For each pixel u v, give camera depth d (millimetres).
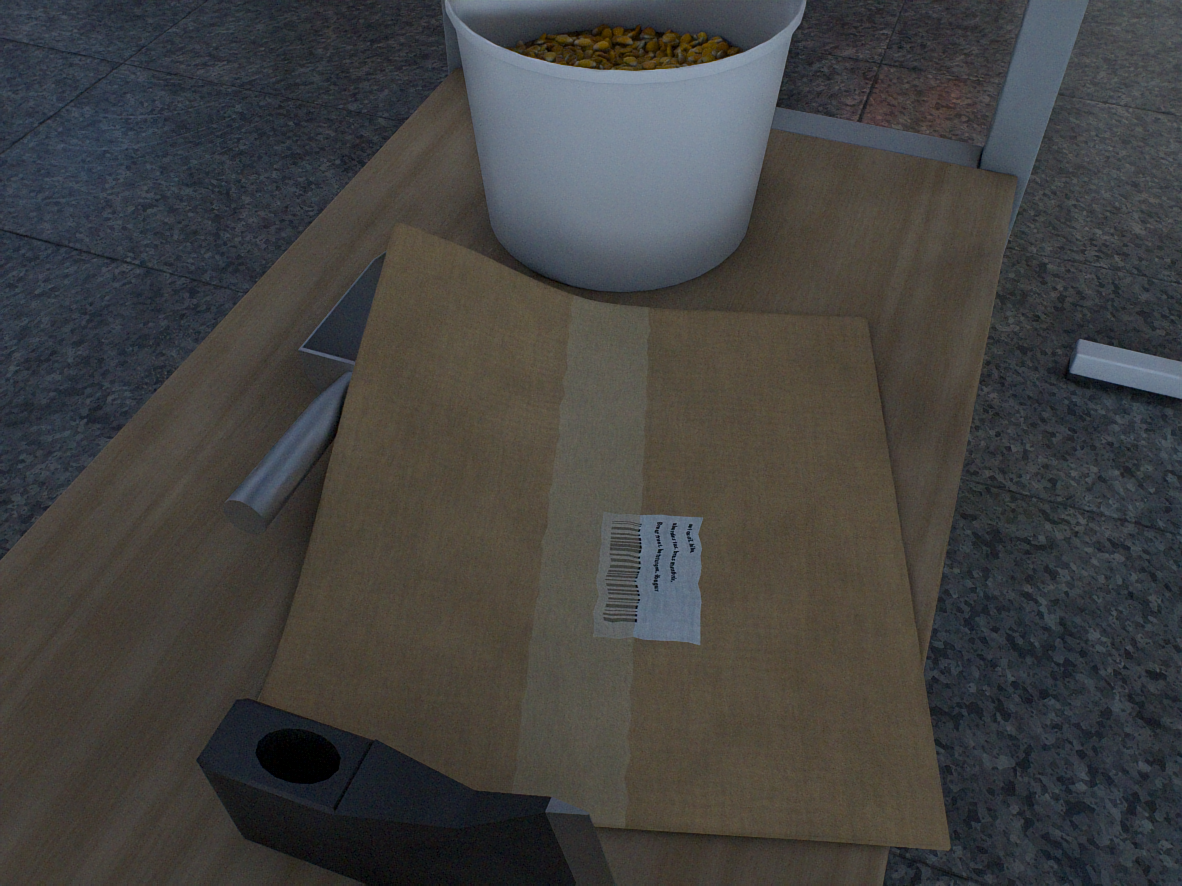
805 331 662
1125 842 656
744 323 667
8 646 514
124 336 964
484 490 572
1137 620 764
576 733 479
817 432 605
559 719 484
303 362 605
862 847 449
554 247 674
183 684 500
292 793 397
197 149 1168
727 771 467
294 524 564
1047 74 729
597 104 585
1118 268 1034
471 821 379
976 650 747
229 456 596
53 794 464
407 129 823
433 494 566
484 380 605
